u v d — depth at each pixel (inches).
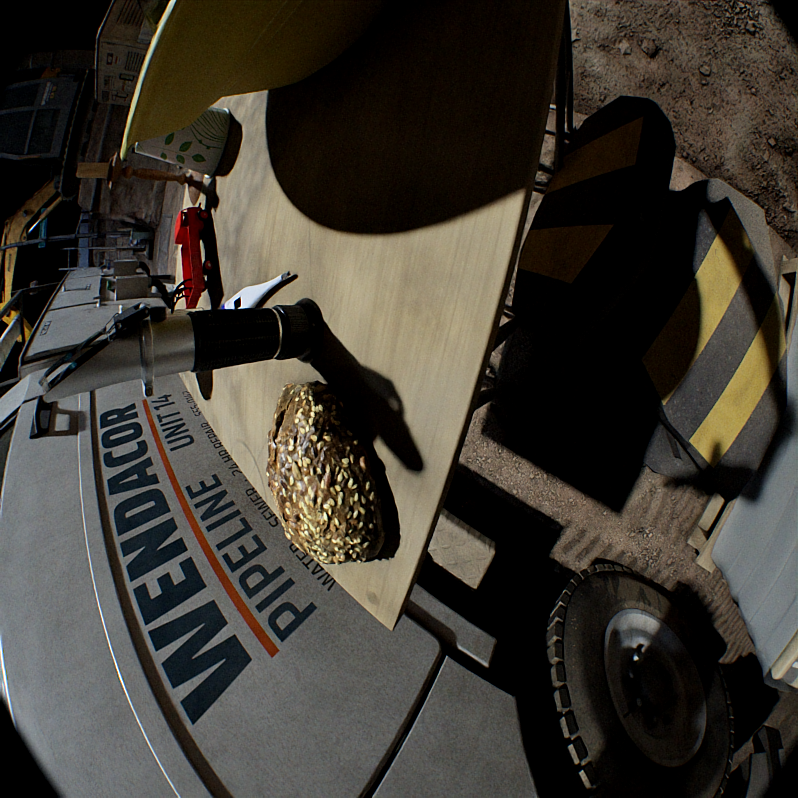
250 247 8.35
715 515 21.03
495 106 4.06
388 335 6.03
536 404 33.65
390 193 5.47
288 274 7.08
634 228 11.86
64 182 54.39
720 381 13.72
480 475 38.90
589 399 30.11
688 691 12.78
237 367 9.75
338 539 6.04
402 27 4.48
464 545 23.86
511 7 3.26
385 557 7.15
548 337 31.67
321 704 11.69
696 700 11.10
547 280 19.92
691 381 15.35
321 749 9.49
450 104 4.46
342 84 5.58
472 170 4.56
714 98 9.61
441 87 4.46
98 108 51.97
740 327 11.95
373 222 5.78
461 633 18.81
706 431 14.84
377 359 6.27
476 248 4.81
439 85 4.47
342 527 5.94
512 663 40.48
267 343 5.74
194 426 26.82
